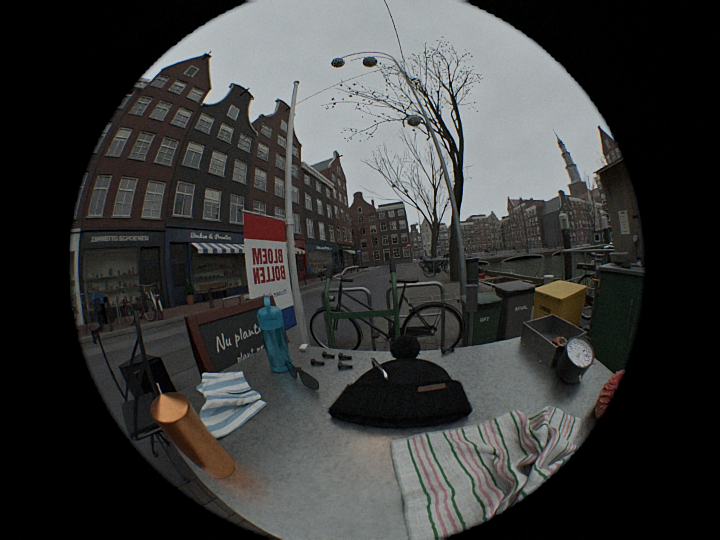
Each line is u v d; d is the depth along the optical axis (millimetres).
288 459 135
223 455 86
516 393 177
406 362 366
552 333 280
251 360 455
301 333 1722
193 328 530
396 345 411
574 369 96
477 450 101
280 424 213
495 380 241
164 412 55
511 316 1373
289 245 1705
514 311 1358
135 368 409
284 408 261
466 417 182
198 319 571
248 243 1223
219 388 269
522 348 299
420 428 191
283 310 1533
